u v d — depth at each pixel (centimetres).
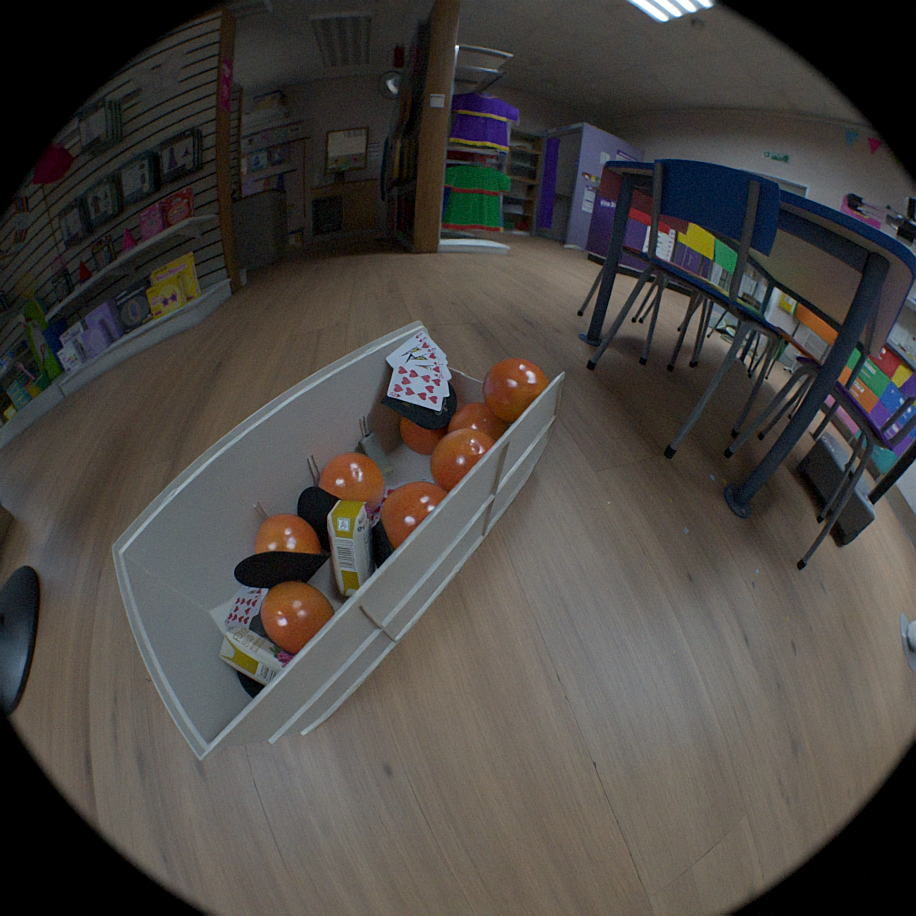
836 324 46.9
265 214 162.3
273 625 21.1
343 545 27.7
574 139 254.9
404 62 65.9
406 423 42.9
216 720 9.3
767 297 82.2
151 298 75.8
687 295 250.5
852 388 77.0
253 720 10.0
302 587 25.1
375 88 143.6
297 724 16.1
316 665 15.0
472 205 179.5
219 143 48.9
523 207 359.7
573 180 323.3
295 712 14.9
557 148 239.0
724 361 38.5
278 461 29.4
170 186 50.7
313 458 33.6
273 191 149.7
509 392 34.1
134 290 69.1
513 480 39.0
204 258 102.1
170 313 86.6
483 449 32.3
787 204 12.7
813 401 24.2
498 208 186.0
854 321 12.0
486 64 64.9
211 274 112.8
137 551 14.6
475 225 194.1
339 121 175.2
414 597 26.7
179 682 9.2
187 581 21.1
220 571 25.6
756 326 32.7
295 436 30.2
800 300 62.8
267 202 153.5
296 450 31.2
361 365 34.1
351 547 27.8
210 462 21.3
